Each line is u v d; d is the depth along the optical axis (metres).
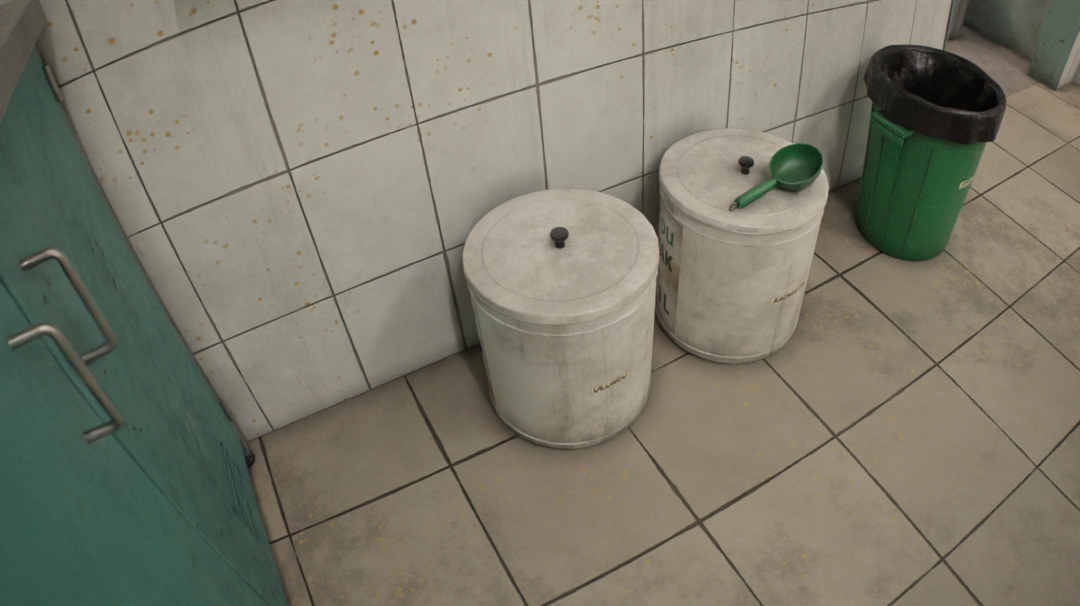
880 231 1.424
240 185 0.951
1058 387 1.125
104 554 0.419
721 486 1.104
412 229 1.140
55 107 0.677
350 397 1.312
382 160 1.036
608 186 1.278
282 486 1.184
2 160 0.476
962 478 1.035
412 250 1.167
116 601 0.401
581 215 1.104
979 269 1.380
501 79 1.040
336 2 0.852
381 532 1.107
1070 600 0.841
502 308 0.983
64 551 0.361
